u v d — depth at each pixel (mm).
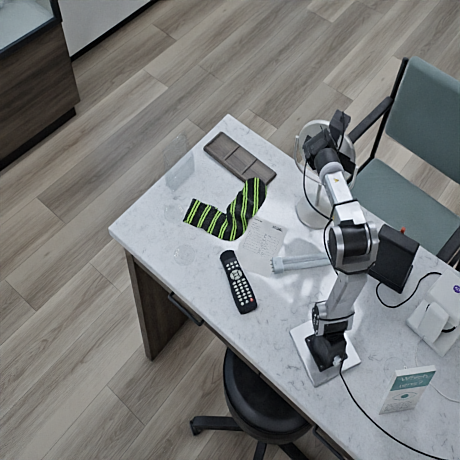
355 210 1149
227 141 1882
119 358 2272
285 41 3480
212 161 1845
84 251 2558
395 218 2122
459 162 2032
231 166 1812
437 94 1990
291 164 1848
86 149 2915
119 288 2453
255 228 1694
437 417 1390
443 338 1484
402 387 1288
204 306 1538
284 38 3496
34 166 2837
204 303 1543
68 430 2112
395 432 1365
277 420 1622
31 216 2661
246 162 1831
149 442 2092
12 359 2263
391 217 2124
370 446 1344
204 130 3023
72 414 2145
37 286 2450
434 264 1640
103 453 2069
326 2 3718
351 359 1449
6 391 2191
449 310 1407
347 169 1414
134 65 3305
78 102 2986
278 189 1785
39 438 2096
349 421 1374
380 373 1446
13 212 2671
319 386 1420
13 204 2698
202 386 2214
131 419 2137
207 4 3670
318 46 3460
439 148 2066
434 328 1435
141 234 1669
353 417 1380
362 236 1122
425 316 1440
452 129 2001
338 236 1115
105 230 2627
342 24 3589
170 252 1636
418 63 2003
